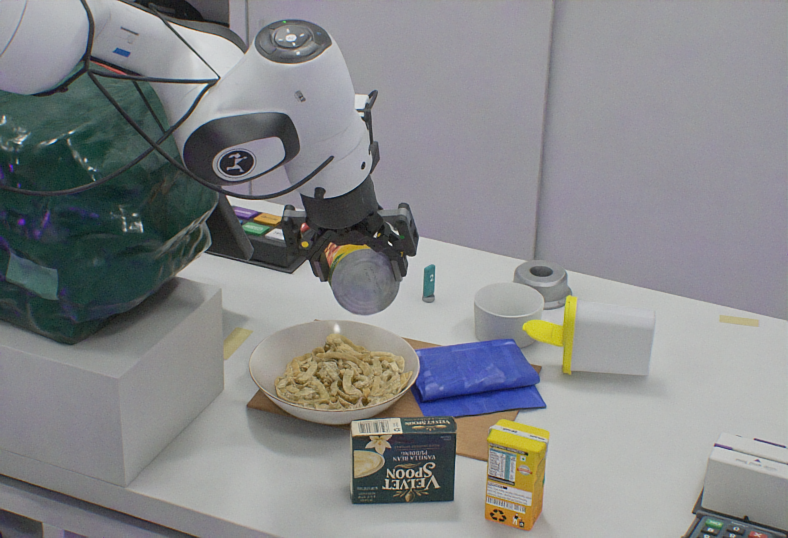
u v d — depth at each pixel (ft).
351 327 6.206
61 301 5.415
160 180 5.325
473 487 5.604
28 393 5.549
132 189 5.229
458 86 9.725
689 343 6.503
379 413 5.827
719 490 5.421
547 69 9.440
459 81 9.707
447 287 6.867
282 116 4.863
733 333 6.582
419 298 6.777
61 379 5.448
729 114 9.136
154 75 5.094
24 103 5.376
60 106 5.417
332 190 5.148
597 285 6.914
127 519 5.703
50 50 4.408
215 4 11.054
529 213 9.908
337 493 5.555
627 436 5.904
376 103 10.025
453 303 6.747
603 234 9.828
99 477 5.585
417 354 6.227
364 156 5.155
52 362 5.430
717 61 9.027
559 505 5.524
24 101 5.388
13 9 4.310
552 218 9.931
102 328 5.614
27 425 5.624
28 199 5.262
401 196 10.254
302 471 5.664
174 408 5.760
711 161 9.311
